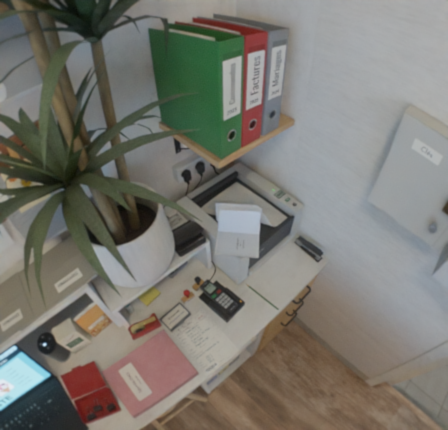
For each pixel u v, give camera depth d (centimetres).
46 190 50.4
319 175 97.7
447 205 55.2
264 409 140.3
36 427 68.7
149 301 105.2
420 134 54.1
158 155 99.3
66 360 87.9
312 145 92.7
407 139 57.6
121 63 68.7
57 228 81.7
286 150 103.6
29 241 38.8
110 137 52.2
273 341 167.8
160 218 75.7
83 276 75.5
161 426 123.2
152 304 105.4
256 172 125.1
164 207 112.4
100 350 92.7
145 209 88.4
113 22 43.7
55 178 51.8
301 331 171.2
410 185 63.3
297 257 118.1
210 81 61.5
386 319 106.6
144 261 75.7
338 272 117.5
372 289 105.4
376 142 73.1
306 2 62.2
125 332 97.8
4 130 55.2
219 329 99.0
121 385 82.7
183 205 110.9
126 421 76.1
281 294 107.5
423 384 136.6
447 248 64.2
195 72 63.4
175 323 99.0
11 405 72.1
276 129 86.3
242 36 55.5
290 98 88.4
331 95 76.1
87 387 79.2
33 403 74.1
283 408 140.0
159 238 76.7
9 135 57.1
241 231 101.6
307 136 92.2
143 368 87.2
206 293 105.0
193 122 76.4
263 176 122.8
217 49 53.9
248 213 96.6
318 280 132.4
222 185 120.4
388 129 67.7
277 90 75.4
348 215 96.7
